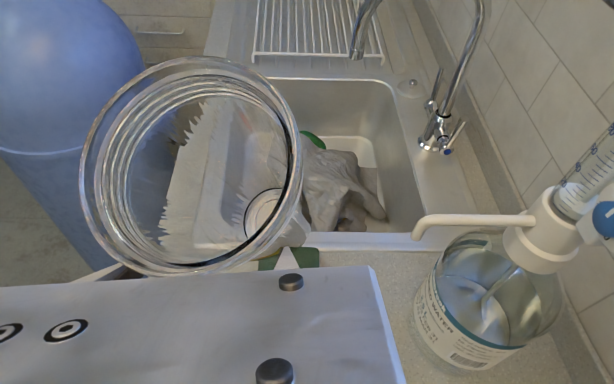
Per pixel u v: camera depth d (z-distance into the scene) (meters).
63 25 0.888
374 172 1.002
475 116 0.809
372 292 0.086
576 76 0.543
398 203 0.847
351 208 0.893
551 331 0.576
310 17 1.147
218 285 0.096
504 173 0.702
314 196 0.832
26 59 0.854
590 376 0.510
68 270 1.589
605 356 0.496
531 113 0.639
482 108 0.795
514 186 0.680
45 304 0.095
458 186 0.750
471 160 0.798
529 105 0.645
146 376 0.066
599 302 0.501
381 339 0.070
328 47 1.048
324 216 0.799
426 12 1.098
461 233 0.682
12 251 1.632
